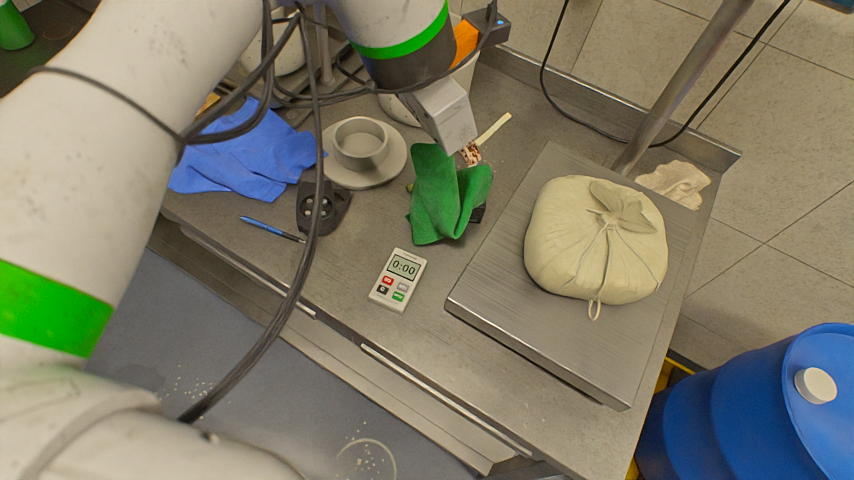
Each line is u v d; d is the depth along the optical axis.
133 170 0.278
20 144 0.239
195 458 0.204
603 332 0.663
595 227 0.652
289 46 0.927
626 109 0.956
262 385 1.478
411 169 0.886
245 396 1.456
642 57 0.881
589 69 0.959
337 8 0.380
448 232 0.722
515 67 1.028
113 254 0.267
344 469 1.369
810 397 0.850
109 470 0.189
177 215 0.793
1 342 0.218
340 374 1.320
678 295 0.785
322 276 0.753
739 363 1.034
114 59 0.283
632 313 0.682
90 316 0.260
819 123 0.795
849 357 0.921
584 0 0.861
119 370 1.466
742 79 0.812
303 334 1.373
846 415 0.857
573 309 0.678
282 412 1.440
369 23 0.379
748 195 0.970
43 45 0.994
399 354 0.695
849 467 0.807
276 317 0.359
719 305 1.255
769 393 0.882
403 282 0.735
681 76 0.681
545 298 0.684
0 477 0.172
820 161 0.840
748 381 0.948
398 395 1.301
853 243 0.918
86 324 0.259
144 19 0.299
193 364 1.495
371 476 1.365
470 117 0.499
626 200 0.679
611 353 0.647
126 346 1.508
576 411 0.670
